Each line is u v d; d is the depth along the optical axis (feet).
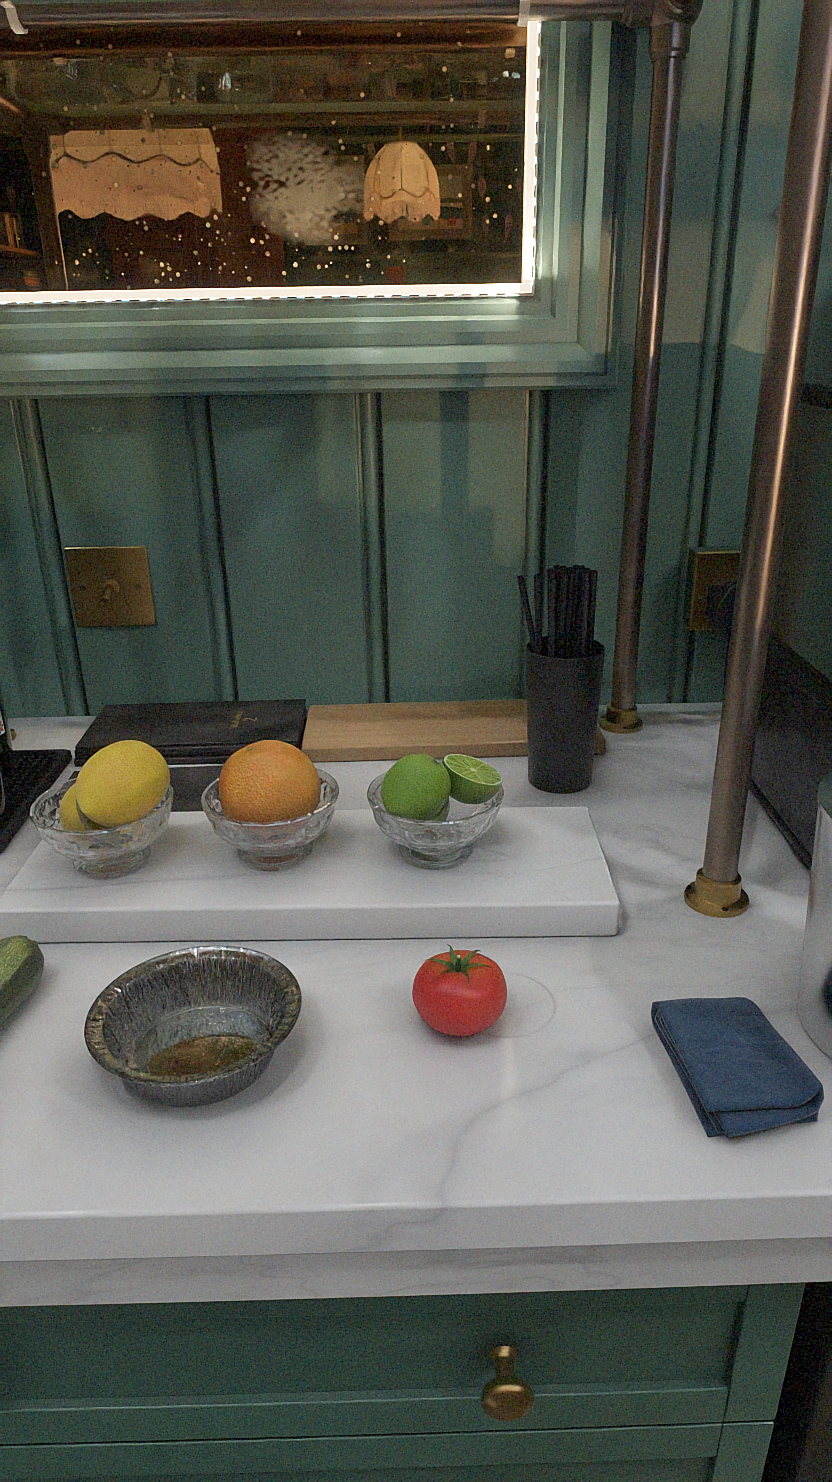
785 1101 1.707
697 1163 1.653
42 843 2.517
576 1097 1.799
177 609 3.461
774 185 2.955
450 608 3.482
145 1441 1.992
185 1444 1.990
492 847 2.465
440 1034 1.964
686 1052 1.825
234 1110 1.781
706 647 3.564
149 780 2.243
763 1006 2.029
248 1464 2.022
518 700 3.528
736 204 2.997
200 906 2.235
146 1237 1.599
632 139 2.898
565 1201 1.590
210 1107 1.789
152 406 3.179
